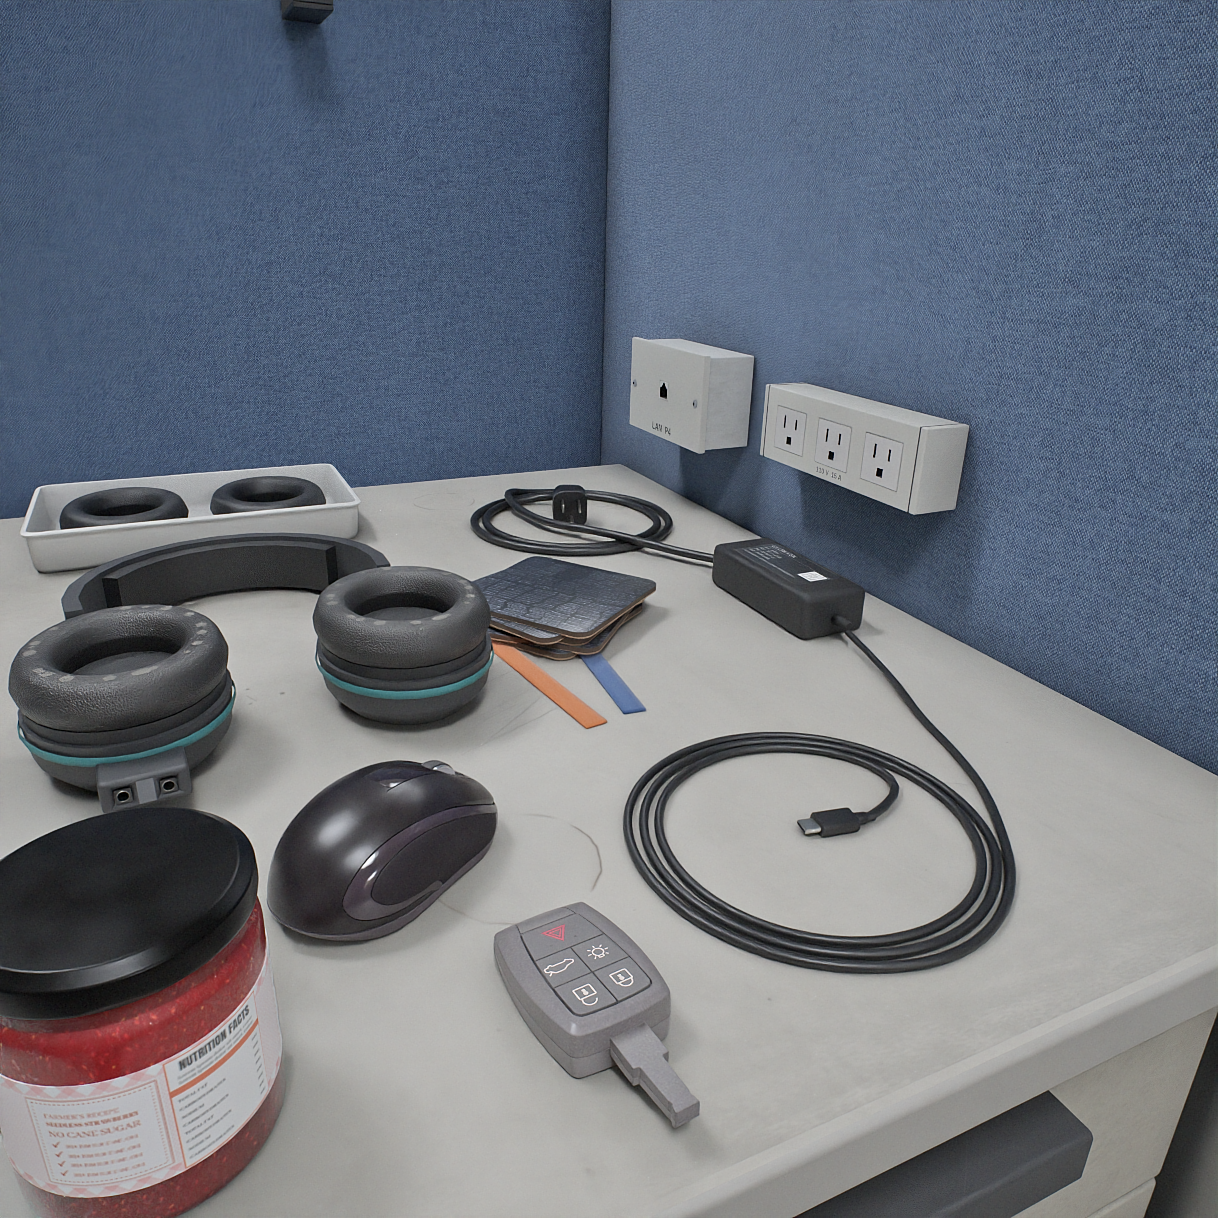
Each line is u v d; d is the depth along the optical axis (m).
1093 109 0.435
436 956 0.306
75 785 0.380
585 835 0.368
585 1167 0.239
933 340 0.544
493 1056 0.270
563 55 0.840
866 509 0.618
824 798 0.396
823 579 0.561
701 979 0.299
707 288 0.756
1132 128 0.419
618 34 0.830
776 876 0.348
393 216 0.826
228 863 0.224
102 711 0.355
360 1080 0.261
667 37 0.758
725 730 0.448
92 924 0.204
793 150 0.634
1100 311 0.446
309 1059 0.267
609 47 0.854
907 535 0.586
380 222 0.823
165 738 0.371
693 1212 0.230
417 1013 0.284
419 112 0.805
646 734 0.442
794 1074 0.267
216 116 0.743
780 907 0.332
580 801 0.390
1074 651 0.486
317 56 0.758
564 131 0.863
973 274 0.511
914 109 0.533
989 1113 0.278
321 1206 0.228
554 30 0.829
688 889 0.340
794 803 0.392
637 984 0.273
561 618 0.522
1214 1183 0.453
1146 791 0.408
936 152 0.522
